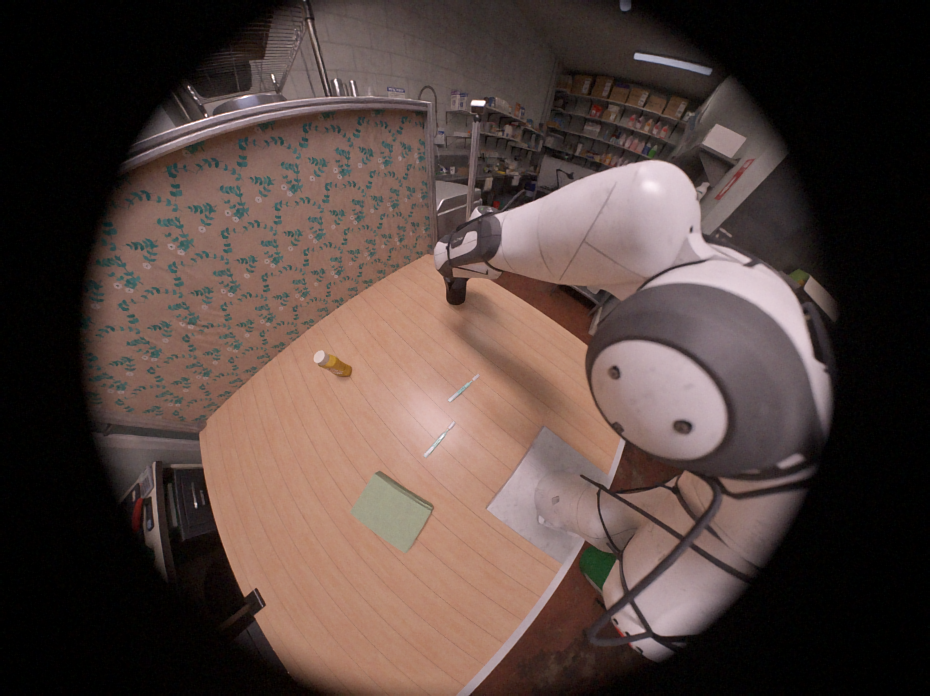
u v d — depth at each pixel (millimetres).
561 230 117
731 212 361
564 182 3143
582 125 2402
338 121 269
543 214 131
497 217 181
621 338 64
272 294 434
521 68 1304
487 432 477
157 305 163
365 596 206
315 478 358
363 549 276
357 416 474
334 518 308
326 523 297
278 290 446
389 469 404
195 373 294
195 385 301
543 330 691
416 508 325
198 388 312
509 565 274
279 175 264
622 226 76
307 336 614
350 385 525
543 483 371
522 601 216
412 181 575
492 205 2977
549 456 424
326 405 480
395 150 438
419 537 312
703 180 543
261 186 248
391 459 419
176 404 253
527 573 259
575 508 237
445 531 325
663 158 1816
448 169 2066
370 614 180
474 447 453
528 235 155
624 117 1773
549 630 382
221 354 357
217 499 241
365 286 759
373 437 447
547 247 139
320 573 218
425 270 860
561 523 261
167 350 208
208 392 347
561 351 640
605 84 1429
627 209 69
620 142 2079
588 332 1651
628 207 68
